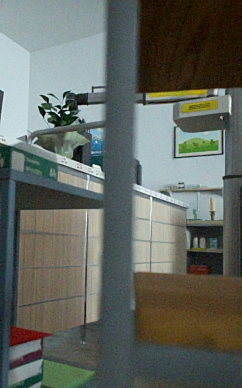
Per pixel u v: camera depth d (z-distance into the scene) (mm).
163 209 3457
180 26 546
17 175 848
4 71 7710
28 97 8333
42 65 8203
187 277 648
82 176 2288
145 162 6865
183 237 3946
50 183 951
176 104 2309
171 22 538
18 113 8049
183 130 2516
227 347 274
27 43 8020
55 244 2045
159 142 6761
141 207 3034
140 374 288
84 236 2311
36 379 1022
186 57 634
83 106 7609
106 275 300
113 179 304
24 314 1823
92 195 1126
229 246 2169
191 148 6460
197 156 6393
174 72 690
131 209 299
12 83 7906
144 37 579
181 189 6340
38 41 7923
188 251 5961
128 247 297
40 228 1938
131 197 299
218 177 6214
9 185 835
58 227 2071
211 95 2221
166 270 3498
